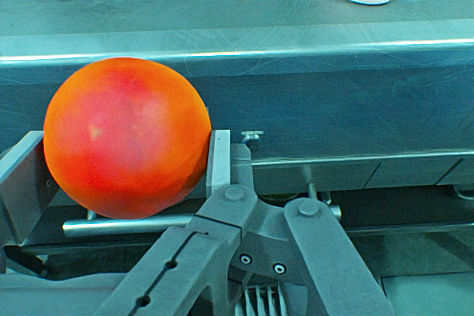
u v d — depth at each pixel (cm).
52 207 93.7
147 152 11.0
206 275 7.3
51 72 33.3
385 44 33.5
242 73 34.9
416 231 93.9
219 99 39.9
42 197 12.8
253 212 9.5
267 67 34.5
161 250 7.4
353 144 49.6
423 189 97.1
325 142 48.7
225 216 9.1
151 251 7.4
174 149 11.5
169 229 7.9
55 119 11.3
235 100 40.2
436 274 103.0
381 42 33.6
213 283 7.7
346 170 58.2
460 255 105.6
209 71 34.4
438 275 102.8
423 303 99.1
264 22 34.8
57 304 7.0
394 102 42.3
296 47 33.2
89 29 34.1
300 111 42.6
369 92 40.5
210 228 8.7
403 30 34.4
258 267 9.9
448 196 96.2
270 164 51.7
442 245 107.0
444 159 57.5
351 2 36.3
